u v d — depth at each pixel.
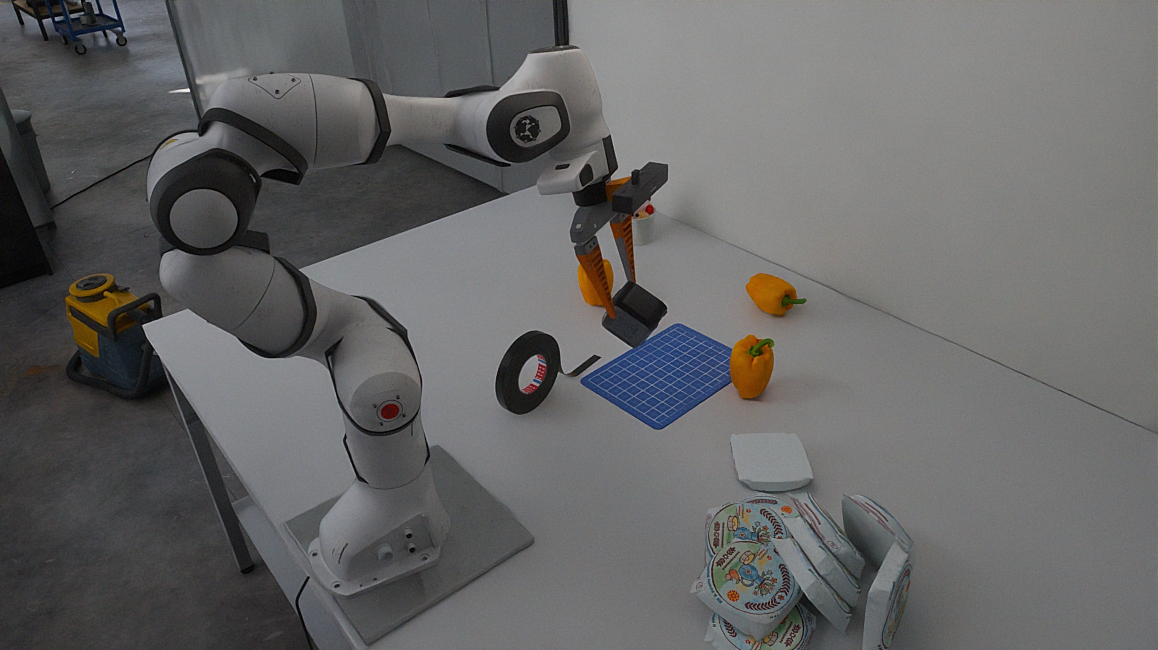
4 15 9.942
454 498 1.394
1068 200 1.432
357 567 1.235
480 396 1.651
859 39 1.641
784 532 1.230
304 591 2.013
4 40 8.713
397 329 1.177
